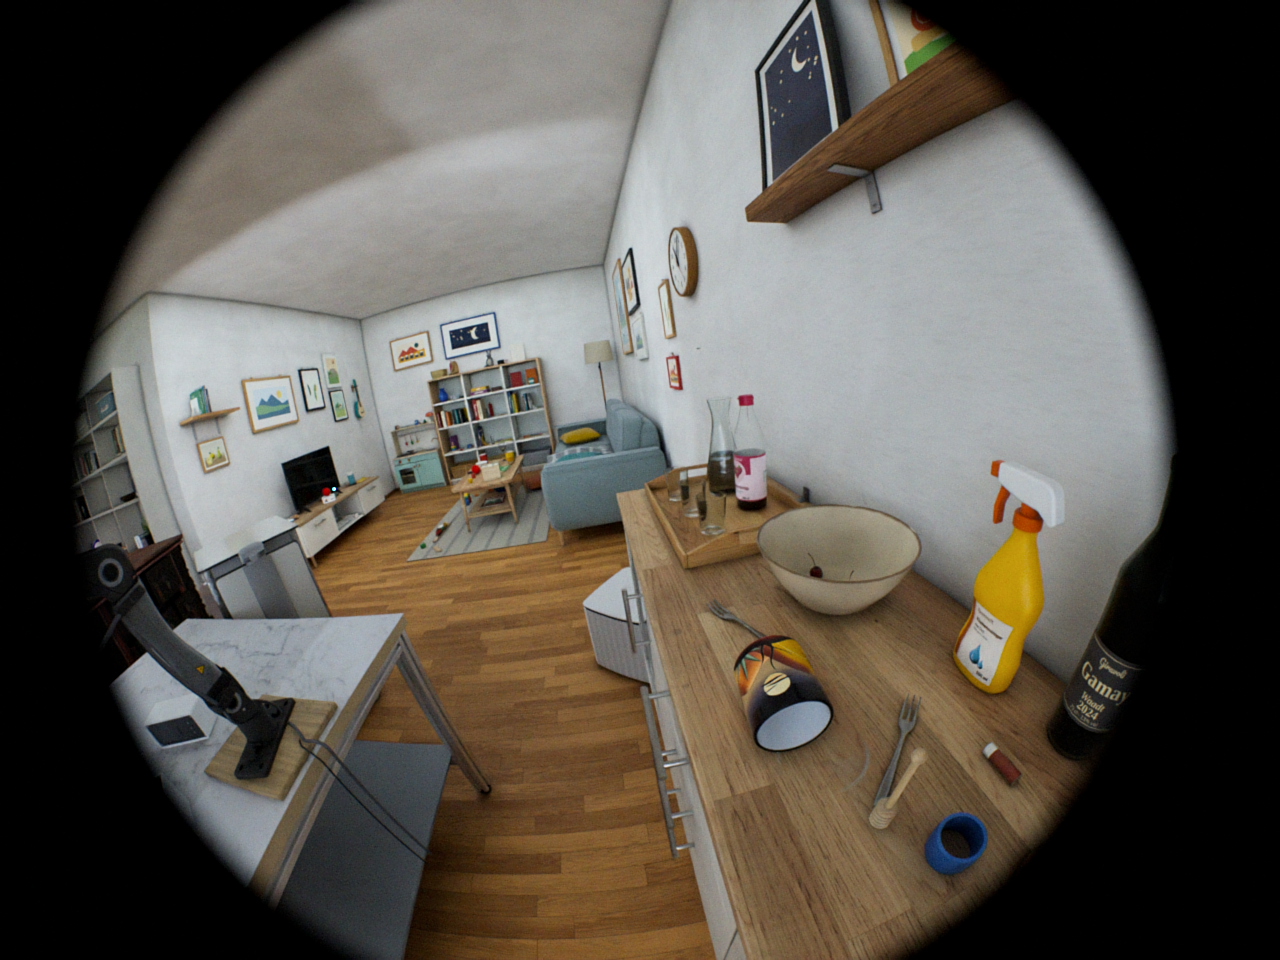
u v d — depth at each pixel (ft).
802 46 1.254
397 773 2.735
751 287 3.203
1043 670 0.893
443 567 8.771
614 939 1.760
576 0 2.310
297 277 7.957
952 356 1.330
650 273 7.154
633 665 4.674
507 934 1.777
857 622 1.547
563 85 3.991
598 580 7.437
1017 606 0.839
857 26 0.914
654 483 3.689
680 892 2.123
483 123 4.562
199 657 1.068
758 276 3.016
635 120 5.233
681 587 2.115
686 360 5.920
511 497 10.717
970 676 1.019
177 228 3.210
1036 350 0.891
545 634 5.987
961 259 1.110
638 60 3.573
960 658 1.092
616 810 3.014
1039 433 0.952
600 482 8.487
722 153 2.897
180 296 5.204
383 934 1.247
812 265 2.223
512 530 10.465
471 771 3.089
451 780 3.383
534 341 16.324
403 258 9.696
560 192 7.970
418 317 15.346
